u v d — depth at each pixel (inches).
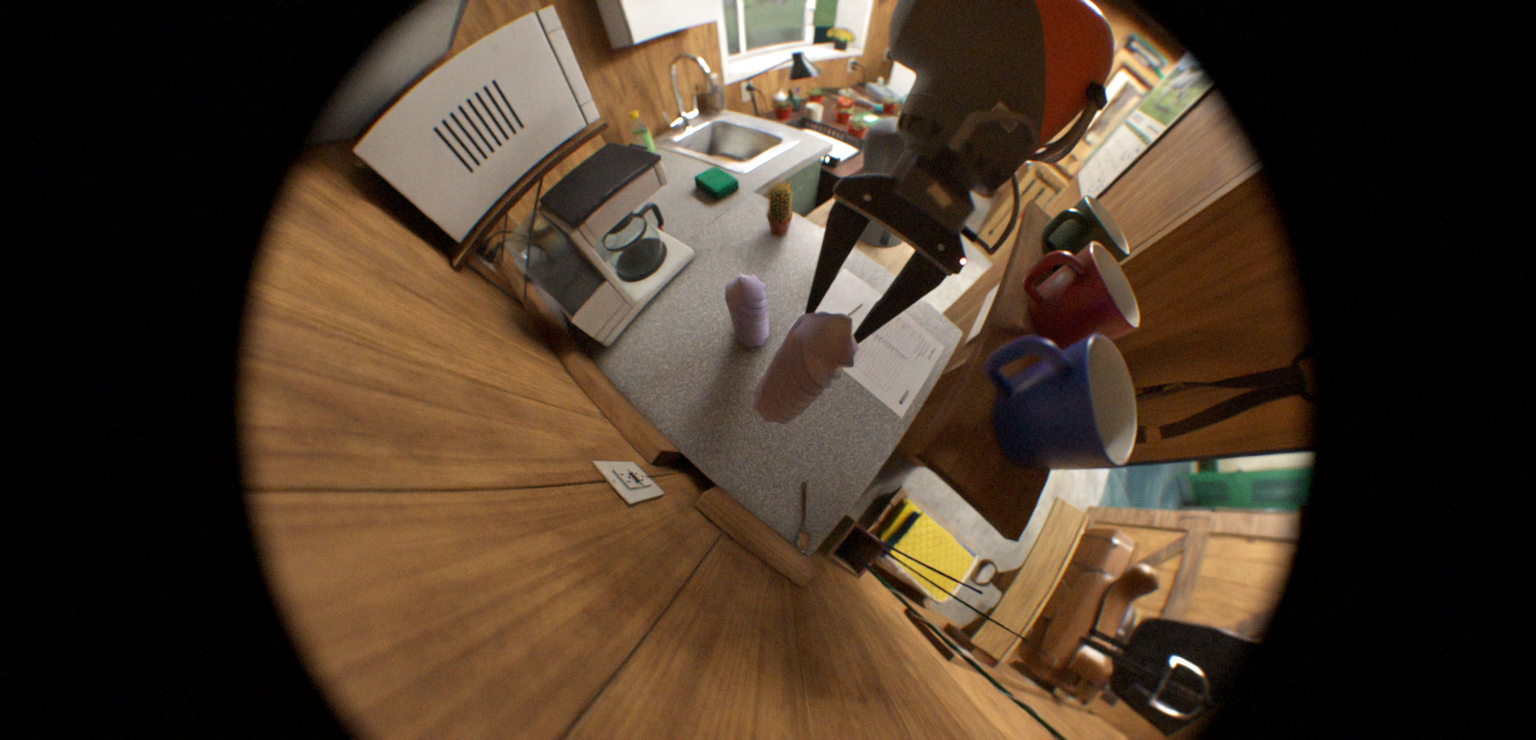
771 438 22.47
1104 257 4.75
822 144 29.55
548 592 4.30
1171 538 18.86
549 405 12.51
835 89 44.47
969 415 7.28
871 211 7.62
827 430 22.58
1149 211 3.79
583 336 24.13
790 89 35.67
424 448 3.44
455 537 3.02
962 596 50.80
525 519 5.55
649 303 24.63
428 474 3.20
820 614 14.72
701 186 26.71
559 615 3.99
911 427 43.29
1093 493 53.92
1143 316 6.17
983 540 53.39
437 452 3.83
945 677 12.90
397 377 3.31
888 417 22.76
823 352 9.86
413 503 2.41
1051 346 4.22
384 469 2.01
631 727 2.57
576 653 3.44
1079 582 22.25
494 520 4.46
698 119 31.45
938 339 24.05
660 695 3.82
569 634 3.75
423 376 4.48
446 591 2.02
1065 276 5.74
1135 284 5.77
